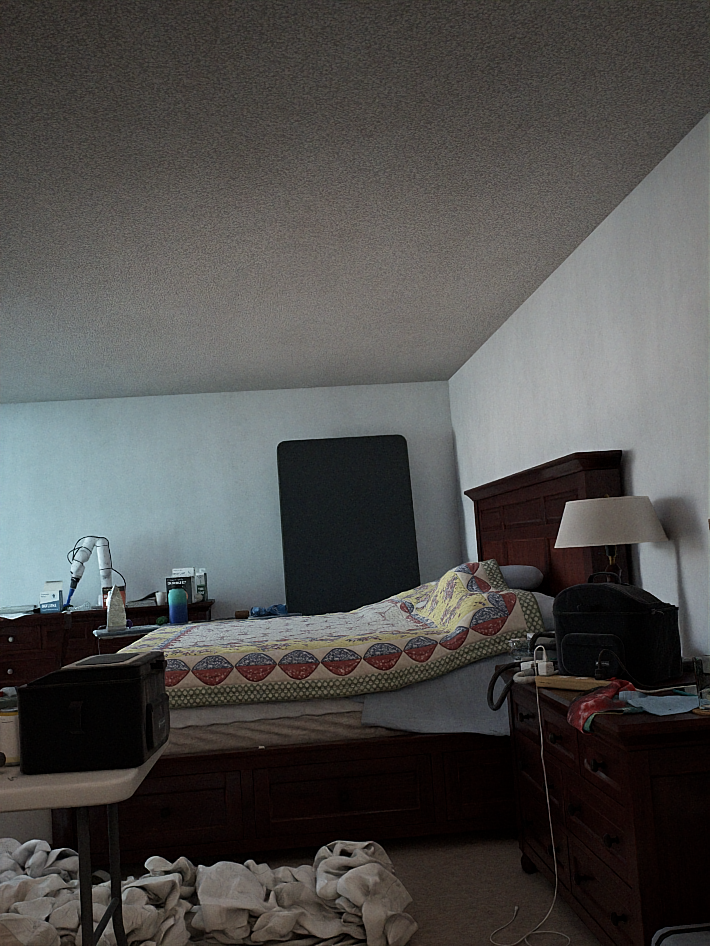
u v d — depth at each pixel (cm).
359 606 671.0
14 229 348.8
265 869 300.8
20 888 285.2
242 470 711.9
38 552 694.6
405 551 683.0
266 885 295.5
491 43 241.2
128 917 263.6
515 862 341.4
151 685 211.3
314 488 689.6
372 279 444.3
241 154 297.3
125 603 653.9
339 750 358.3
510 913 295.0
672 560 336.1
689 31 241.9
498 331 565.1
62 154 288.7
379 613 483.2
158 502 704.8
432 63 249.2
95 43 228.9
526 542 474.9
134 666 200.3
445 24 231.0
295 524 682.2
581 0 224.6
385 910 270.1
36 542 695.1
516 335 525.4
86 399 707.1
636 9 230.0
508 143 302.6
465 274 446.4
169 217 347.2
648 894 218.7
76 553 674.5
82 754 198.1
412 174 322.5
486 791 362.4
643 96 276.2
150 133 278.6
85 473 702.3
